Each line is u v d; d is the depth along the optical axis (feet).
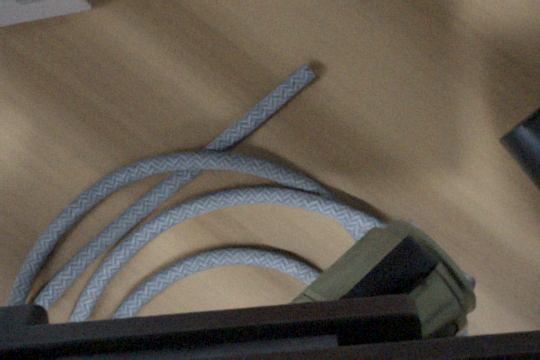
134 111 1.277
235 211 1.269
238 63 1.275
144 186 1.273
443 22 1.269
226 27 1.277
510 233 1.258
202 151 1.258
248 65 1.274
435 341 0.552
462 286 0.761
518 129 1.162
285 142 1.270
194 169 1.255
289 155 1.269
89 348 0.592
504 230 1.258
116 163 1.275
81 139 1.278
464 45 1.267
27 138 1.280
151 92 1.277
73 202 1.260
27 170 1.278
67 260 1.273
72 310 1.271
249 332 0.590
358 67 1.270
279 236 1.266
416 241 0.733
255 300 1.265
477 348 0.541
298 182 1.248
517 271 1.256
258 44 1.275
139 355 0.587
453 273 0.758
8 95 1.282
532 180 1.187
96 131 1.277
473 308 0.779
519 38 1.265
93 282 1.254
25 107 1.281
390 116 1.267
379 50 1.270
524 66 1.264
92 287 1.253
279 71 1.273
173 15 1.279
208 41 1.277
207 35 1.277
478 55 1.266
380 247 0.763
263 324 0.589
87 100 1.279
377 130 1.267
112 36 1.281
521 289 1.255
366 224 1.231
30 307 0.637
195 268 1.252
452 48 1.267
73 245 1.273
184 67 1.277
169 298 1.268
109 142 1.276
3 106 1.282
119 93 1.278
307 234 1.265
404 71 1.268
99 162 1.276
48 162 1.278
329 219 1.265
